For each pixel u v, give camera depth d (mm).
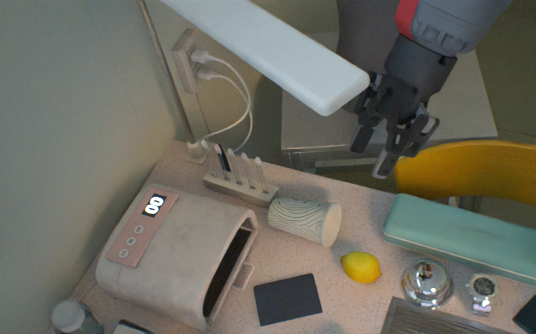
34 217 903
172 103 1193
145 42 1058
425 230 946
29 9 797
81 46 908
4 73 784
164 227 974
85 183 998
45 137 884
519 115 2075
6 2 760
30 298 940
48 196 921
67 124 921
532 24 2348
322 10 1900
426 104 693
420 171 1063
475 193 1118
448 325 903
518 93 2138
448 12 632
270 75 607
